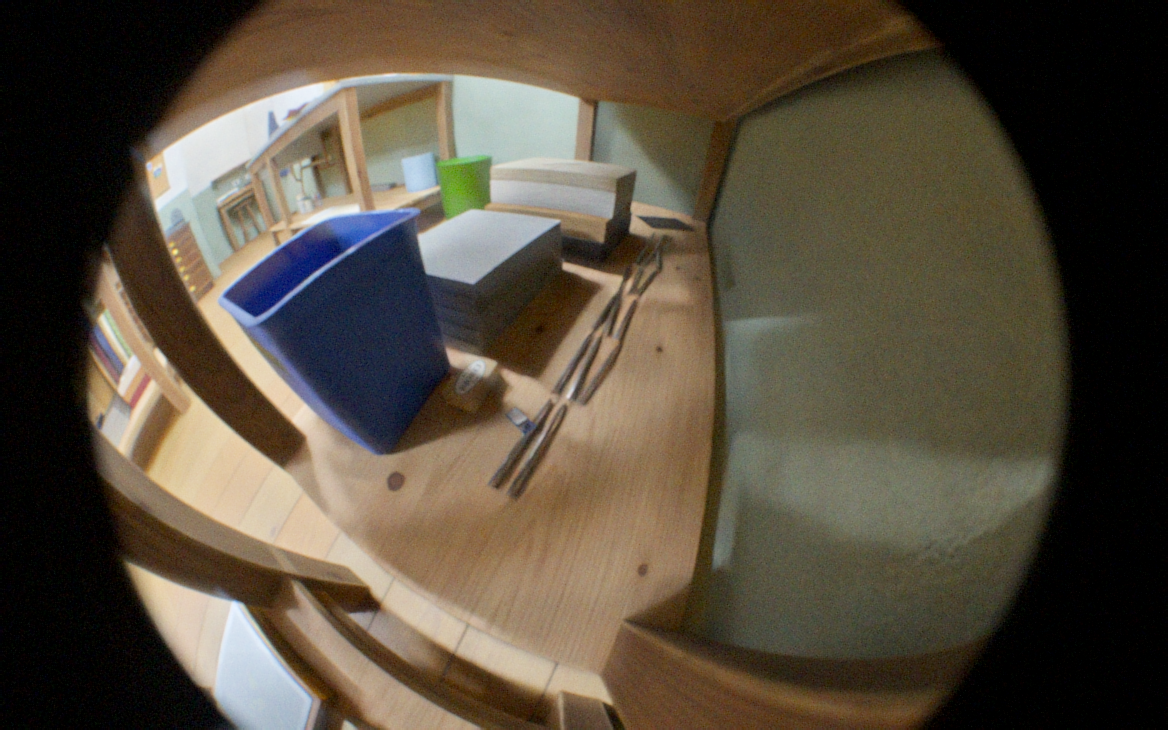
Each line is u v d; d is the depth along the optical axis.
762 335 0.356
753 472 0.272
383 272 0.223
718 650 0.099
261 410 0.214
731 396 0.420
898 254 0.106
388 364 0.269
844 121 0.139
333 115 0.770
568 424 0.361
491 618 0.203
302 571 0.200
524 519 0.277
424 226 1.382
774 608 0.137
